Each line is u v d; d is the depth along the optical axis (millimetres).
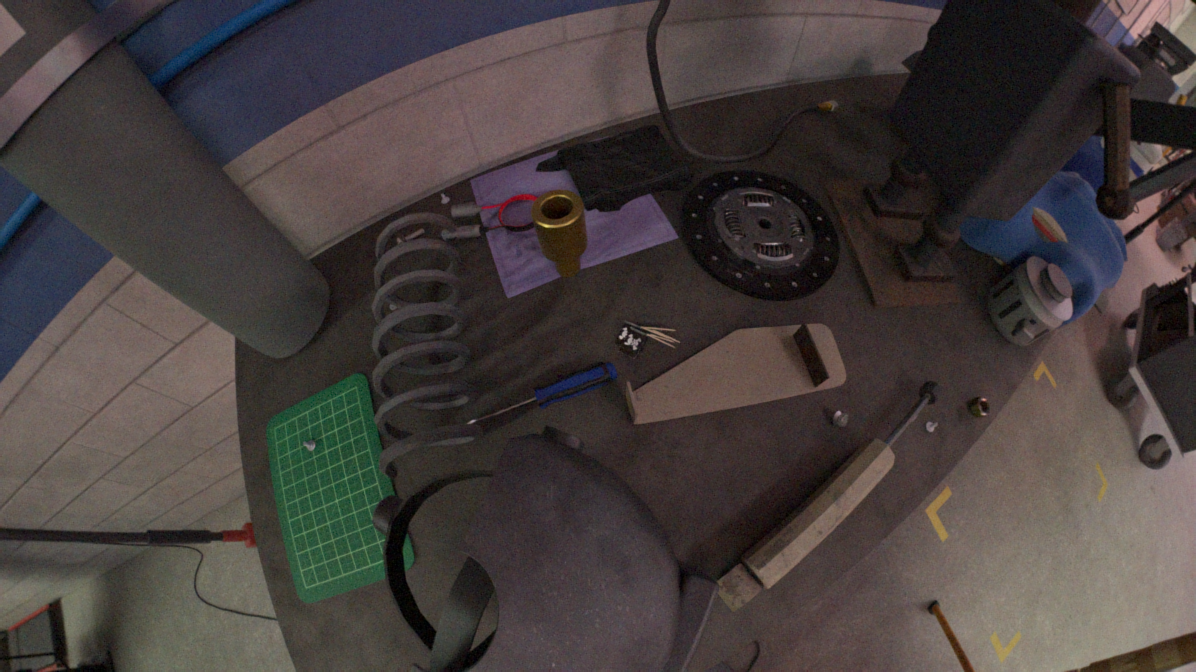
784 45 755
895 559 1115
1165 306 1177
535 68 581
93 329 364
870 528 443
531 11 485
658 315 569
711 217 633
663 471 480
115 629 736
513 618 160
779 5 644
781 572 387
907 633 995
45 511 432
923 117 429
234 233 347
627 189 664
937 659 936
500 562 171
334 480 455
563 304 574
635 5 548
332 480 454
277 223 533
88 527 618
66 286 282
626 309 572
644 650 180
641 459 486
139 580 884
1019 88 261
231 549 1042
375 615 387
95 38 104
